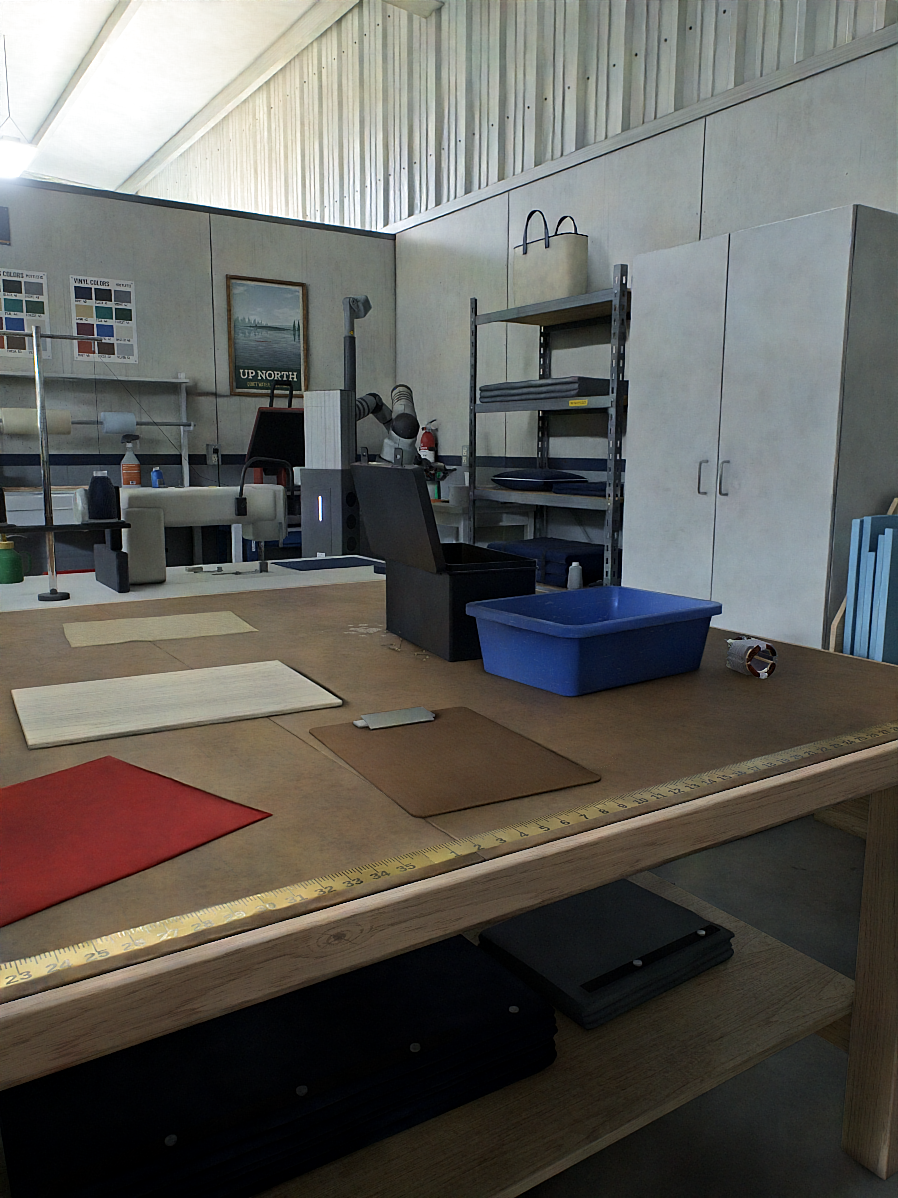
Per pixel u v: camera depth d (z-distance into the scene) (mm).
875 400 2823
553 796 955
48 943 667
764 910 2311
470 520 4405
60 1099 1127
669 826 912
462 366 5156
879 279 2751
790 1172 1474
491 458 4998
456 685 1396
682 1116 1597
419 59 5267
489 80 4753
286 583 2421
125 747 1101
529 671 1387
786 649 1662
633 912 1672
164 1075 1170
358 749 1090
